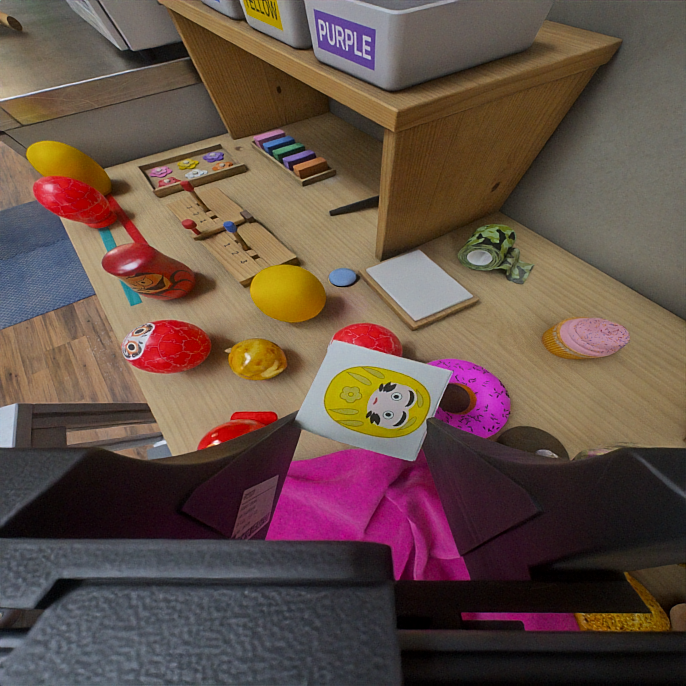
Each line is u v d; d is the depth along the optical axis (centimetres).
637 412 25.9
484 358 28.9
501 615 18.1
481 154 25.3
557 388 27.2
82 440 96.9
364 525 20.3
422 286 31.0
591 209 30.5
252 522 8.1
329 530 21.1
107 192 43.7
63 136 42.1
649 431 25.1
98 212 37.5
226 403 27.4
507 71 18.7
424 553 18.8
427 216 30.7
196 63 39.2
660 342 29.2
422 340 30.1
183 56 41.2
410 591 5.1
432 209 29.9
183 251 37.6
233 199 42.6
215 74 41.2
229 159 47.0
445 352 29.4
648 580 20.2
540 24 18.5
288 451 11.6
